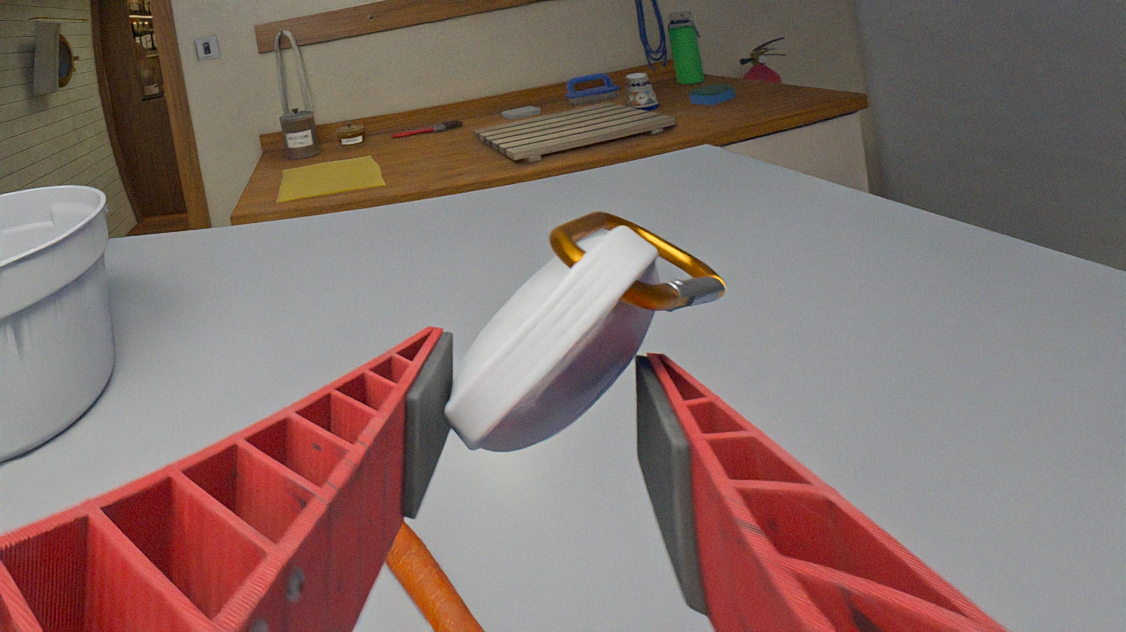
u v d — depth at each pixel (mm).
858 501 224
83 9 3595
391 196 1010
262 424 56
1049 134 948
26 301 410
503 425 66
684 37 1313
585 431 322
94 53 3692
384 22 1585
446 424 79
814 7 1373
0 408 388
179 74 1691
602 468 286
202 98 1687
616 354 66
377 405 68
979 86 1038
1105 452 237
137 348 566
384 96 1592
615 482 273
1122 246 908
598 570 224
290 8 1653
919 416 256
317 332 541
